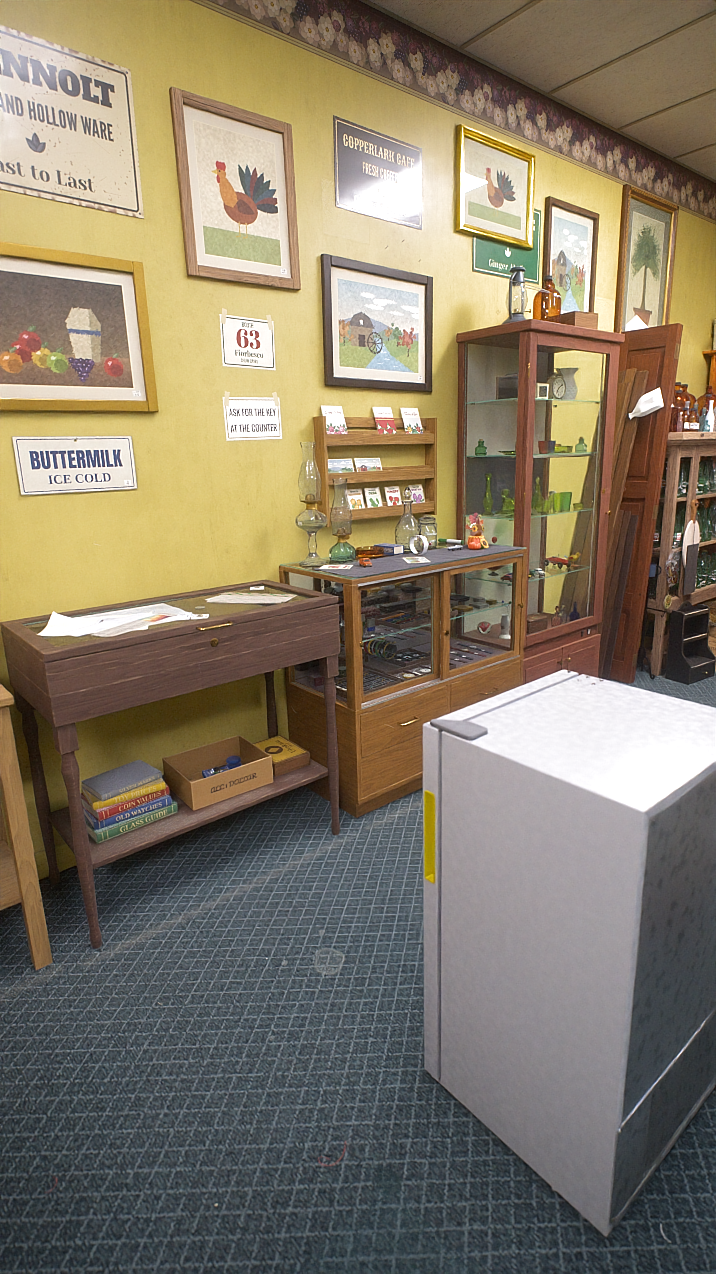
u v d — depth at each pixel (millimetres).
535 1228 1216
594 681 1515
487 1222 1228
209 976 1826
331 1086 1499
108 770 2363
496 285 3172
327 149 2479
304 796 2770
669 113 3370
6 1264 1183
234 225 2295
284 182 2384
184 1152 1366
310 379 2608
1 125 1832
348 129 2517
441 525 3224
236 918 2051
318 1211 1253
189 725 2539
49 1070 1557
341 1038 1621
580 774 1088
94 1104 1472
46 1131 1416
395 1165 1330
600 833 1037
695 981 1255
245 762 2499
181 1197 1283
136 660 1844
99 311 2069
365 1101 1463
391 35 2565
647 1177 1266
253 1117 1434
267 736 2783
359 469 2792
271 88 2301
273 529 2622
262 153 2313
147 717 2423
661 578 3956
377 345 2776
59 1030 1666
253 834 2503
